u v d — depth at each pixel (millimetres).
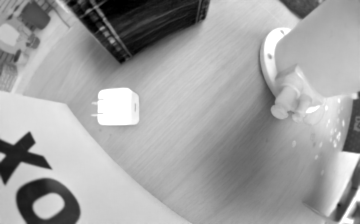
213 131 143
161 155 140
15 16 493
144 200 118
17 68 867
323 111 150
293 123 147
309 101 112
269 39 142
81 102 140
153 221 99
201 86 146
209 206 137
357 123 130
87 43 146
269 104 147
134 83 144
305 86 108
